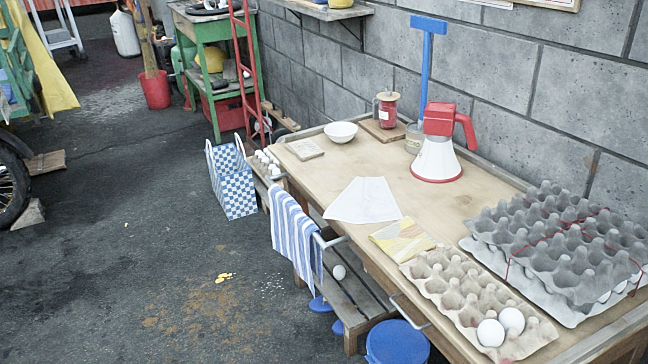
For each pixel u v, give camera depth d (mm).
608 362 873
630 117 950
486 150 1357
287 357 1545
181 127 3295
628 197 1003
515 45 1157
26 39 3047
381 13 1636
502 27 1178
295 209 1309
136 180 2659
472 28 1272
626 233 915
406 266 949
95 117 3561
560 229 945
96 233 2226
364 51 1821
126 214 2356
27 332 1706
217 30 2707
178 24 2873
